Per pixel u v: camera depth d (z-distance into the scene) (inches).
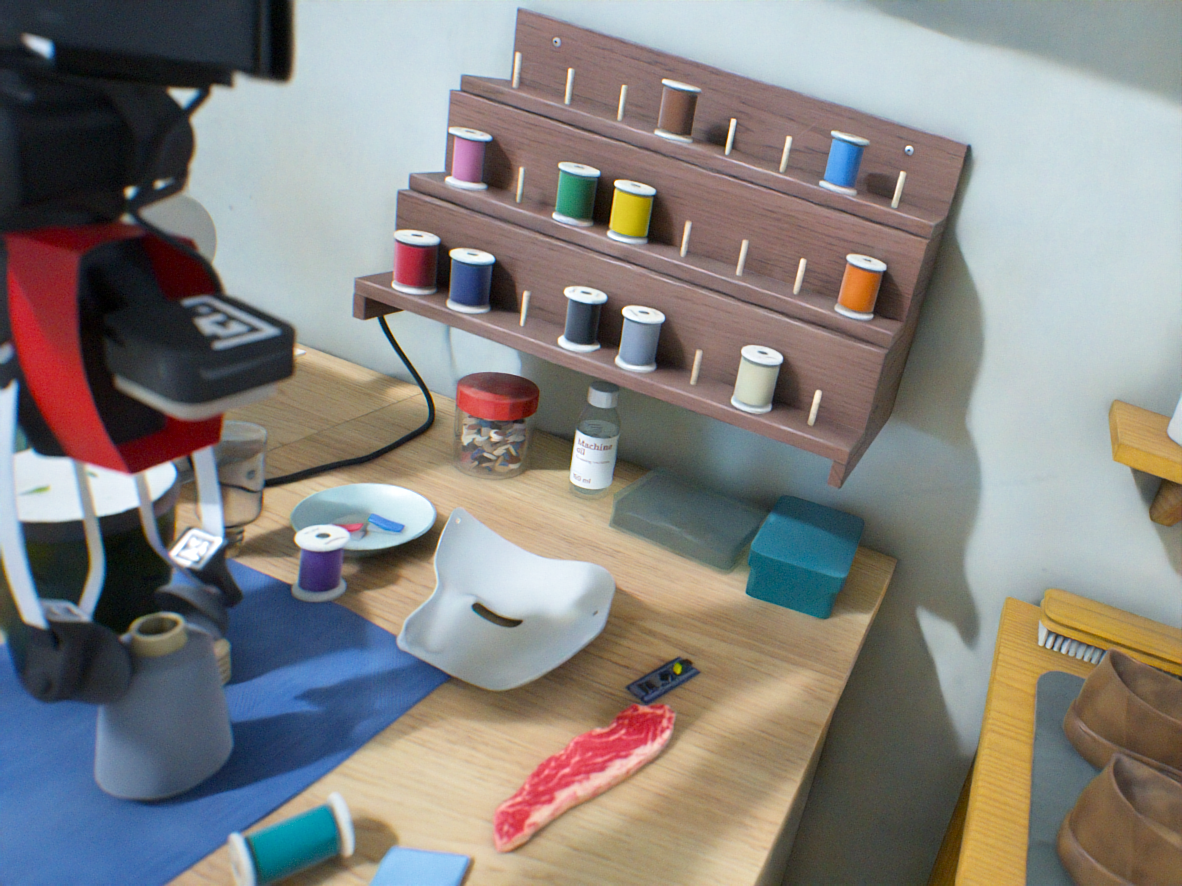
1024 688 28.52
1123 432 27.46
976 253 30.41
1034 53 27.94
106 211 13.21
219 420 15.83
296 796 18.45
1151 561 32.76
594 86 30.80
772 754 23.31
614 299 27.45
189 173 14.43
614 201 27.31
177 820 17.25
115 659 15.88
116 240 13.83
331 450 30.79
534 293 27.99
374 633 23.26
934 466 33.38
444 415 35.37
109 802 17.19
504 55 31.70
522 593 26.17
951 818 36.48
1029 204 29.49
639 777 21.39
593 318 26.70
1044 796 23.88
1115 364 30.64
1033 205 29.48
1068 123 28.41
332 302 36.82
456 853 18.27
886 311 27.93
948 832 35.87
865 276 26.26
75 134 11.79
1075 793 24.33
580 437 31.52
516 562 26.92
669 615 27.52
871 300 26.76
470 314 27.10
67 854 16.11
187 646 17.01
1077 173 28.85
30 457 18.47
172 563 17.20
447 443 33.42
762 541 29.49
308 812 17.02
